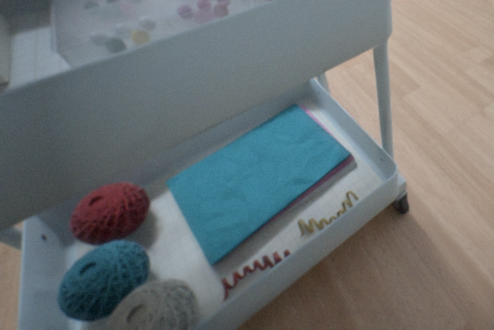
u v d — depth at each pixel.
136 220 0.435
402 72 0.854
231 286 0.392
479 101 0.768
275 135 0.560
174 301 0.345
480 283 0.480
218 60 0.188
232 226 0.440
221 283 0.407
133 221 0.436
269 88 0.223
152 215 0.475
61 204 0.451
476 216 0.558
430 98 0.779
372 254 0.514
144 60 0.162
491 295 0.469
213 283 0.407
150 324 0.321
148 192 0.504
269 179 0.494
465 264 0.500
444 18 1.059
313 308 0.460
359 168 0.531
